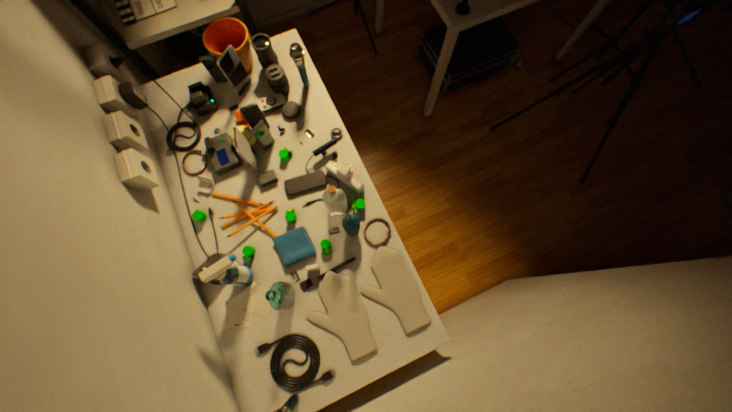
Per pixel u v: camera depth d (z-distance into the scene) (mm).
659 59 2226
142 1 1089
